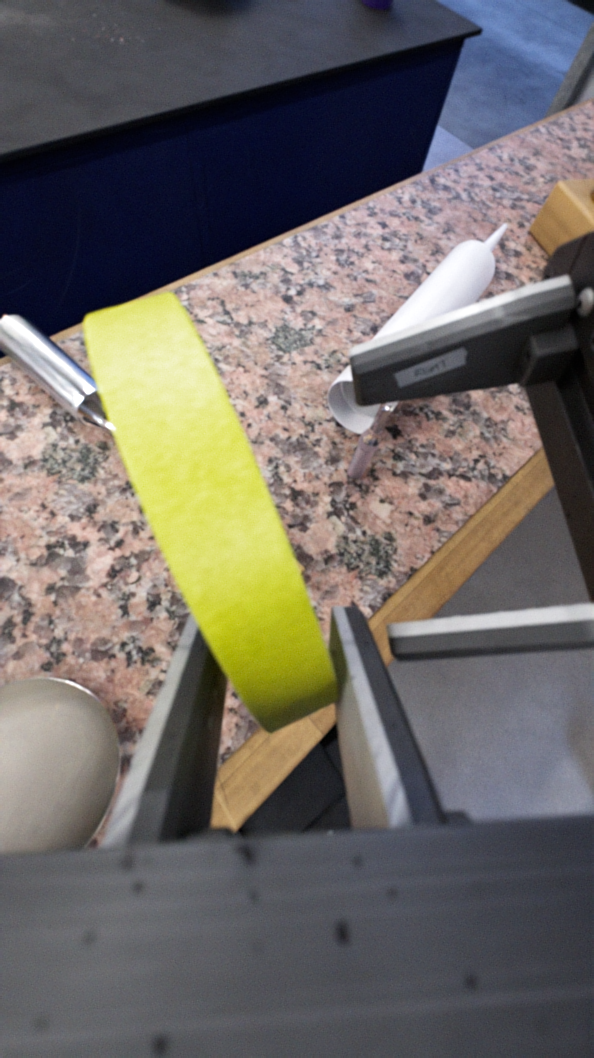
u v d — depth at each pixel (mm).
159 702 68
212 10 563
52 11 503
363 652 83
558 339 102
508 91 2743
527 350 107
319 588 257
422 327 108
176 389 60
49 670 219
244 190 610
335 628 96
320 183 699
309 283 368
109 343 65
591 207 389
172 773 55
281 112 561
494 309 101
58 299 539
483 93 2679
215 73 496
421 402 330
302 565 261
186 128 494
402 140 758
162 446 58
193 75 487
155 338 65
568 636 76
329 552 267
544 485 315
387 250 402
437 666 1163
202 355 63
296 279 367
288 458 292
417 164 838
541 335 103
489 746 1097
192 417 59
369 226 413
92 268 540
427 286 317
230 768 214
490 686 1160
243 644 64
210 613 60
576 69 1703
